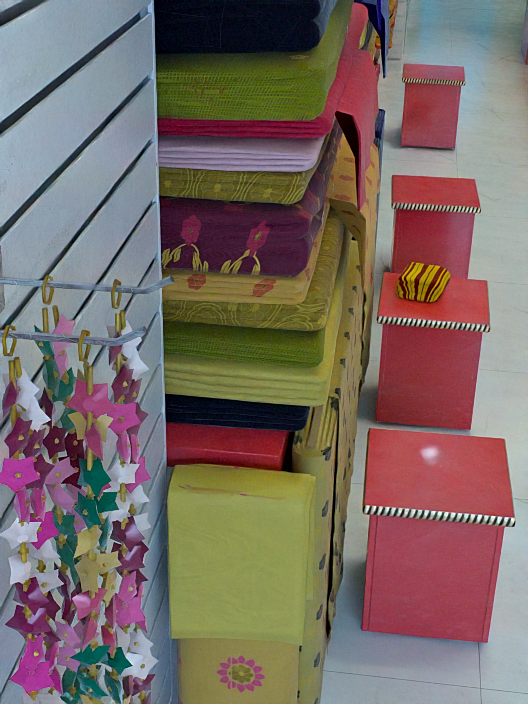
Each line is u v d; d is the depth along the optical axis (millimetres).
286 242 1447
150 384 1427
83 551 797
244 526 1489
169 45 1428
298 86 1354
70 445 912
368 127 1691
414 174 4527
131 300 1294
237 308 1577
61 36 951
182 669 1646
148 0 1244
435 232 3370
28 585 825
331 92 1543
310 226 1552
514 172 4574
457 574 2011
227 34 1412
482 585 2016
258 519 1481
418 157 4728
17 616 839
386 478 2024
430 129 4790
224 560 1517
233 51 1423
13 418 772
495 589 2018
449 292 2756
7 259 864
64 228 1003
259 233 1444
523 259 3754
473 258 3753
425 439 2145
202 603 1543
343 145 2057
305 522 1477
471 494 1984
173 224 1458
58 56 947
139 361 865
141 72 1239
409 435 2157
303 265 1462
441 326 2615
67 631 944
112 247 1176
